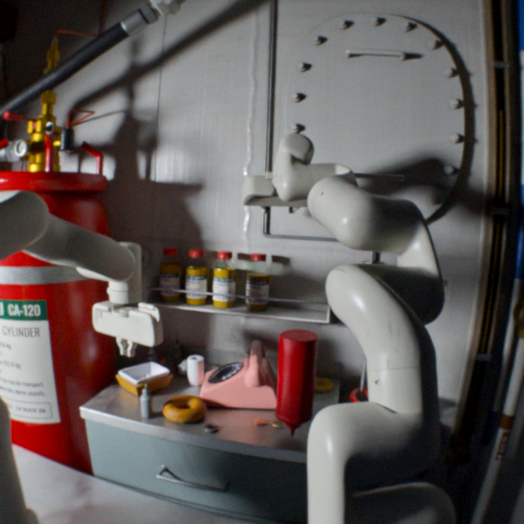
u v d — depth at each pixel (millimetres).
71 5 1200
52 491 736
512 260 1001
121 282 798
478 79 958
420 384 409
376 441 381
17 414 917
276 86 1089
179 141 1173
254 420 895
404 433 388
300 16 1044
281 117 1085
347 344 1138
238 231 1168
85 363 990
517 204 979
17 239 533
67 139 984
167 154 1187
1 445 562
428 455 389
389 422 395
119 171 1230
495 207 934
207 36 1112
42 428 930
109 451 899
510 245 998
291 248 1140
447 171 974
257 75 1096
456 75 946
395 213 547
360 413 405
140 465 883
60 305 924
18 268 862
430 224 1045
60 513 674
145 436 866
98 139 1234
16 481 594
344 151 1045
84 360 987
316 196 640
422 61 962
